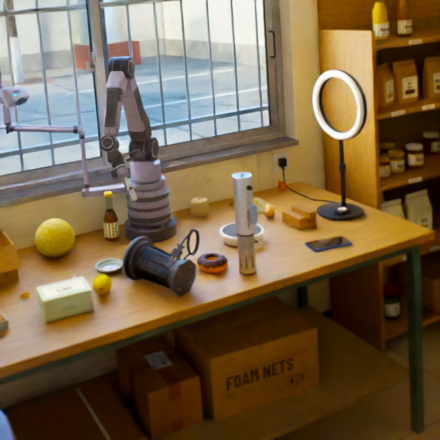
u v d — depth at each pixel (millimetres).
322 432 2395
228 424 2167
